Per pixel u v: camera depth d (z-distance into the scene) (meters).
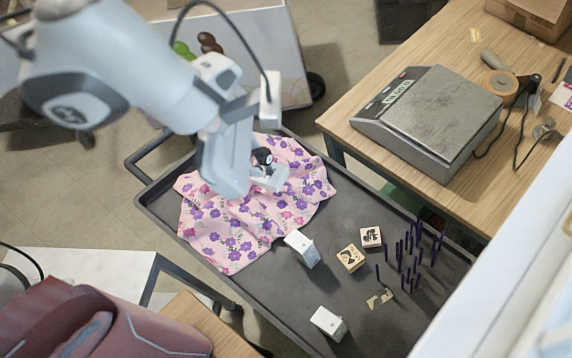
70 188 1.963
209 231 0.963
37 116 1.911
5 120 1.892
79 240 1.843
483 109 1.043
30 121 1.894
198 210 0.950
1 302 0.853
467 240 1.407
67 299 0.636
